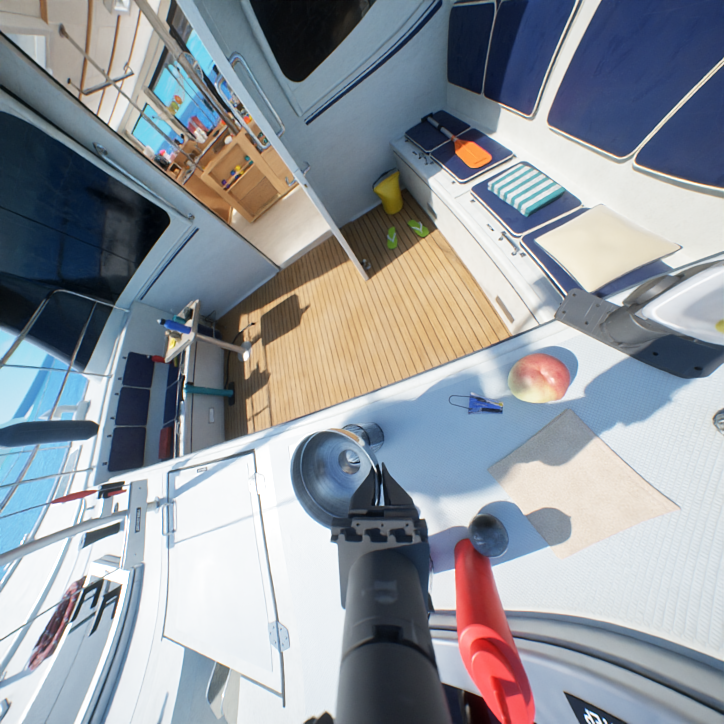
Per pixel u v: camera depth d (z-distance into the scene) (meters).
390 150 1.503
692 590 0.187
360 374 1.498
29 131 0.891
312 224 2.320
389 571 0.116
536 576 0.235
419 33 0.954
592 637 0.197
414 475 0.353
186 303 2.365
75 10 1.434
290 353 1.889
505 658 0.139
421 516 0.328
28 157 0.948
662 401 0.224
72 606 0.821
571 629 0.205
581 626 0.206
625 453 0.228
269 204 2.933
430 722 0.062
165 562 0.619
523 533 0.257
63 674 0.724
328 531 0.393
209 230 1.697
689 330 0.133
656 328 0.203
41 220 1.158
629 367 0.248
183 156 3.582
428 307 1.394
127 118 3.018
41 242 1.254
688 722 0.162
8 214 1.102
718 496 0.192
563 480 0.252
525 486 0.272
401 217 1.722
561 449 0.263
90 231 1.303
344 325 1.686
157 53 2.622
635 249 0.526
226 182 2.523
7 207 1.078
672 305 0.148
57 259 1.377
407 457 0.367
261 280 2.417
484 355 0.354
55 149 0.943
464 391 0.353
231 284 2.332
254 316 2.332
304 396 1.681
